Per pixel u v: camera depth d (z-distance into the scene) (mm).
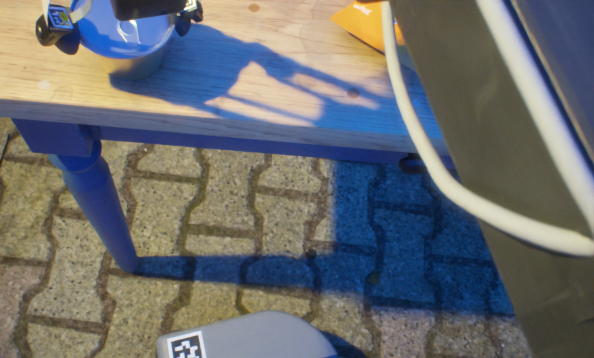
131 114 523
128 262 1116
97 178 746
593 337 109
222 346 1019
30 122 577
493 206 126
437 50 146
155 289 1199
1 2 540
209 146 669
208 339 1020
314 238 1304
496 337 1276
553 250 115
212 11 575
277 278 1250
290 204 1328
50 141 615
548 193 114
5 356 1100
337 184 1370
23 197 1236
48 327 1136
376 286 1279
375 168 1405
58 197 1252
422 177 1418
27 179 1254
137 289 1193
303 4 598
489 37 124
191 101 528
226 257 1251
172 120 532
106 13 486
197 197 1304
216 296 1213
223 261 1247
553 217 114
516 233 117
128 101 517
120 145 1323
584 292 108
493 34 112
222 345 1020
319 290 1256
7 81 507
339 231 1319
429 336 1253
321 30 587
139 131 633
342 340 1216
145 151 1331
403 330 1246
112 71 510
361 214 1347
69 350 1124
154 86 528
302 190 1350
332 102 552
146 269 1214
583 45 114
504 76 121
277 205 1322
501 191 130
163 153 1332
